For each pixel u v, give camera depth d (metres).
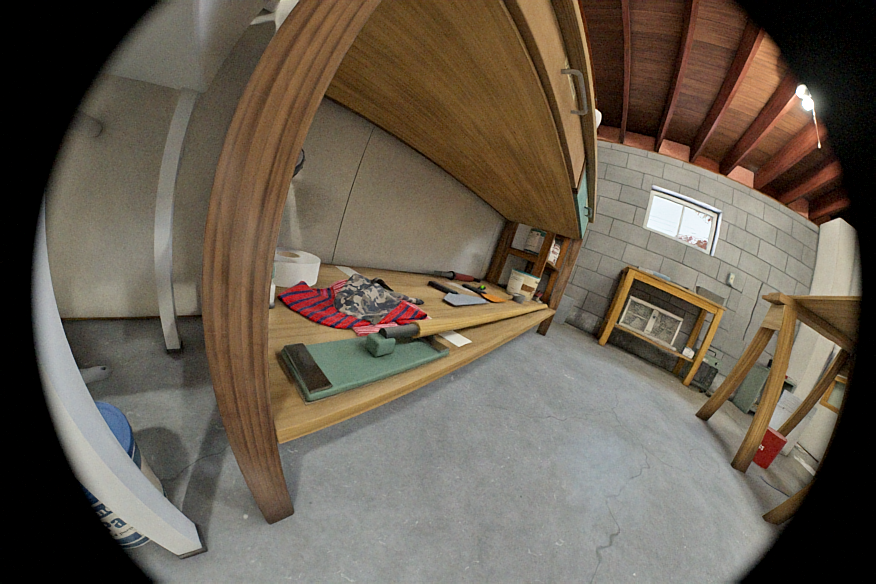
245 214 0.078
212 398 0.251
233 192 0.070
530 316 0.894
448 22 0.174
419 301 0.564
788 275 0.719
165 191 0.190
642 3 0.398
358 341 0.286
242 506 0.139
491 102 0.345
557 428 0.507
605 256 1.929
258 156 0.072
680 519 0.196
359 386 0.219
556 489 0.312
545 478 0.338
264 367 0.111
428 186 0.886
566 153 0.448
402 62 0.276
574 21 0.180
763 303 0.922
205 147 0.281
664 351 1.564
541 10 0.154
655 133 1.481
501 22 0.157
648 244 1.669
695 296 1.202
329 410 0.174
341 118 0.504
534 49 0.194
